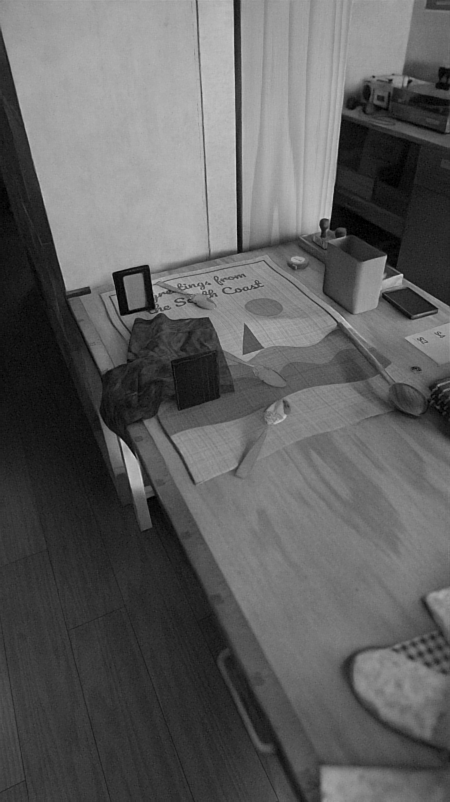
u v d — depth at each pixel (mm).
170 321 1054
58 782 1188
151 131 1071
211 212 1243
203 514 688
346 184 3017
